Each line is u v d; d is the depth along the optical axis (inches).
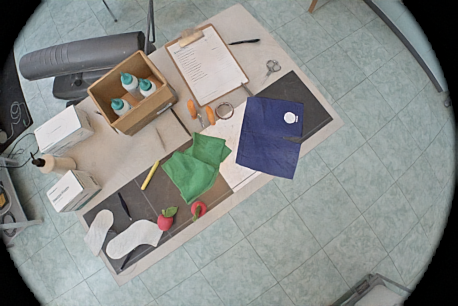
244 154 29.38
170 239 27.82
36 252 55.65
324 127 30.05
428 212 56.11
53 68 46.72
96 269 54.98
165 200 28.61
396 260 54.14
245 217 57.01
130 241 27.66
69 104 55.83
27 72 46.40
